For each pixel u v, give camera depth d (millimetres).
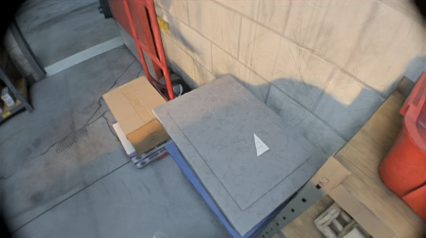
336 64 551
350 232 520
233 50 902
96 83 1756
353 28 461
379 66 456
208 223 1063
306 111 734
